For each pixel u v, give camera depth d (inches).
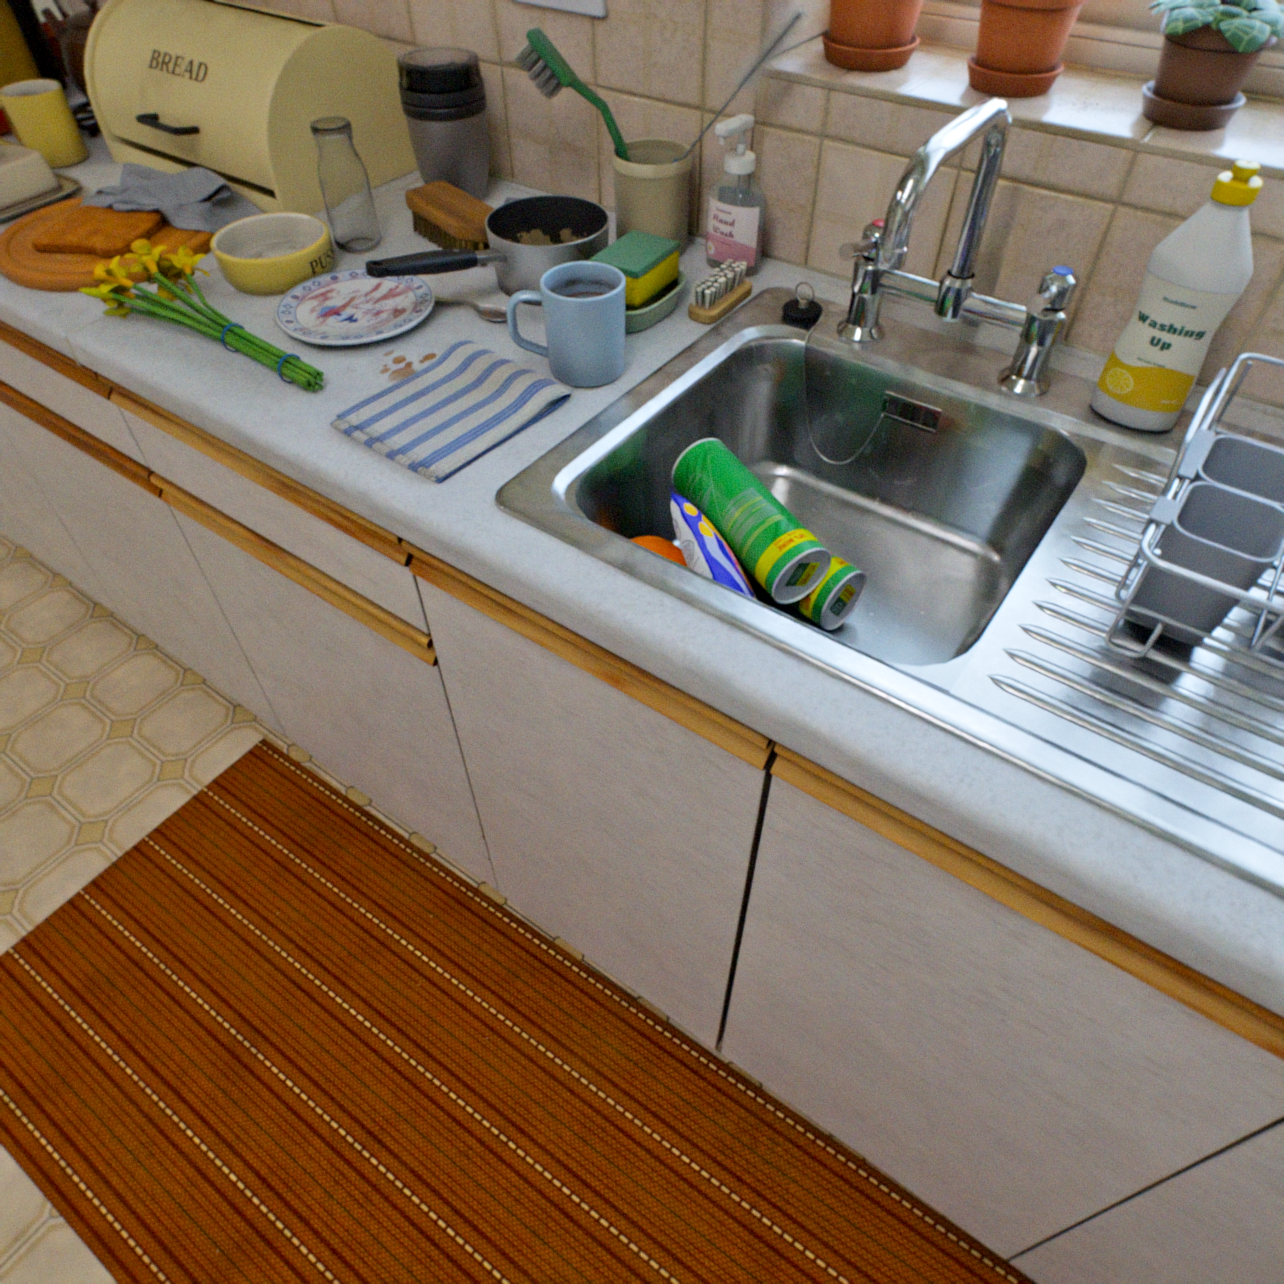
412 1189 47.32
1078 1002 25.16
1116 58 36.19
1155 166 31.52
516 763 39.15
